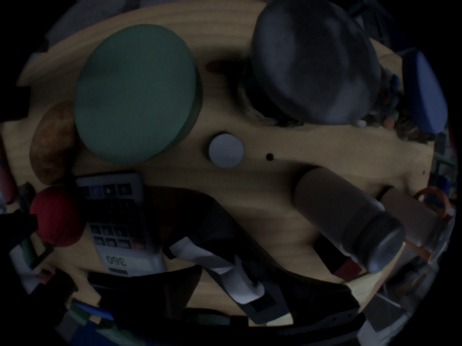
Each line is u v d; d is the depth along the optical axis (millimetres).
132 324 69
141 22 117
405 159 158
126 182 152
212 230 120
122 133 106
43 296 138
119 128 105
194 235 105
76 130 147
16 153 149
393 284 1444
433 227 82
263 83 59
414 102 55
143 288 87
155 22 118
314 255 194
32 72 114
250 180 165
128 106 101
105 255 174
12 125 134
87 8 629
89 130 105
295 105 54
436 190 109
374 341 590
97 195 153
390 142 152
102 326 217
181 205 172
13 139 141
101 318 254
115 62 91
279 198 170
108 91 97
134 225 162
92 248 194
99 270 208
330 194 113
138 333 68
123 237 166
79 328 663
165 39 88
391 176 165
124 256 173
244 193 169
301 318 88
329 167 161
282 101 58
